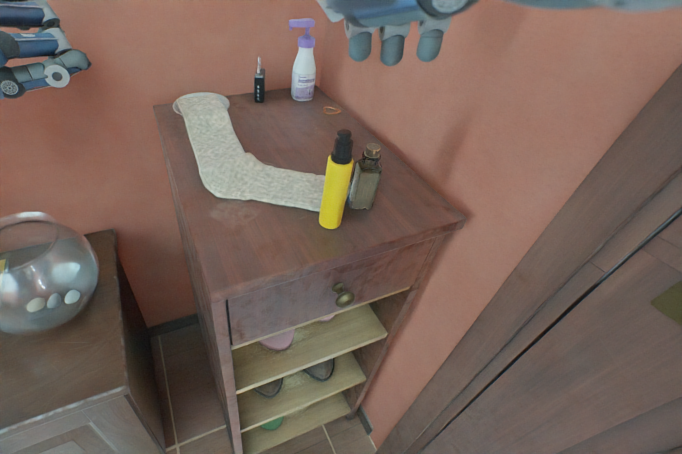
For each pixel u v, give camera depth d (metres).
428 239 0.537
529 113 0.416
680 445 0.374
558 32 0.372
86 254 0.821
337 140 0.412
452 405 0.666
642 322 0.363
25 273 0.775
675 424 0.372
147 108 0.753
